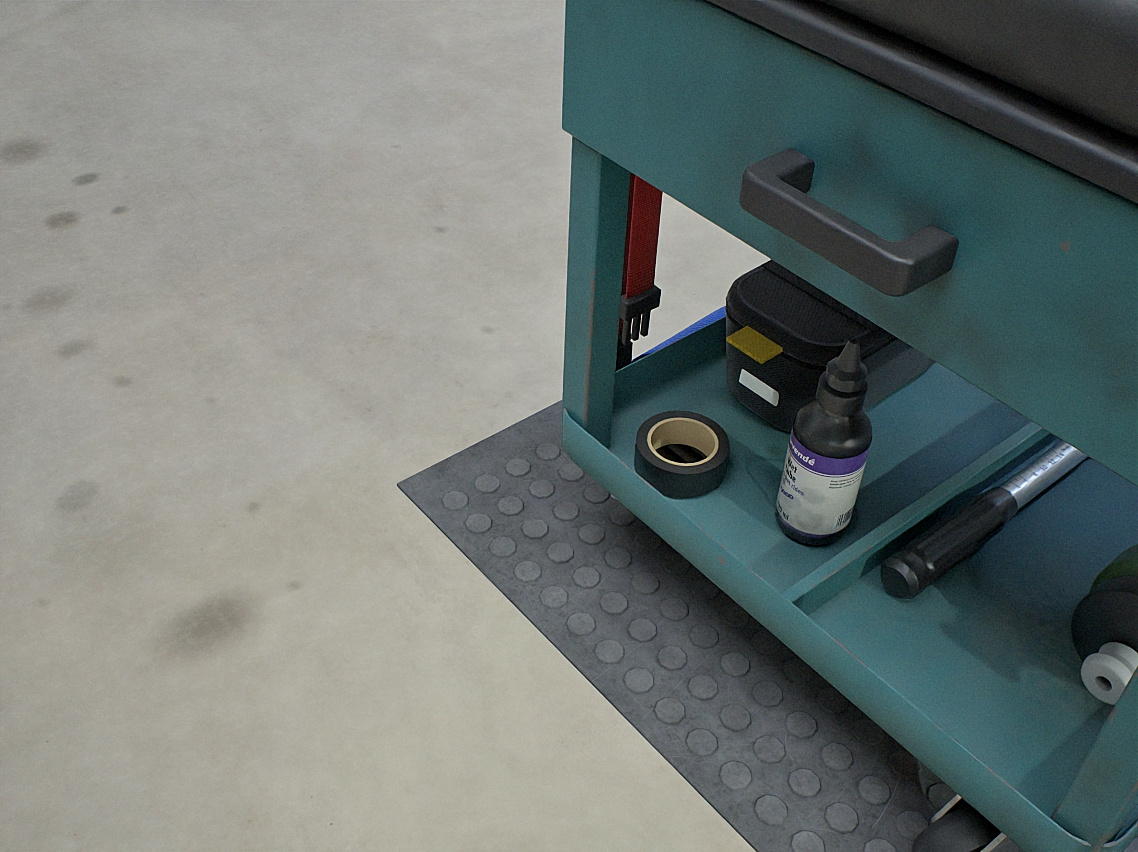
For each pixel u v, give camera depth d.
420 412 0.859
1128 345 0.381
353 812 0.623
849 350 0.584
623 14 0.505
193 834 0.612
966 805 0.583
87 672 0.684
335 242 1.019
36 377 0.877
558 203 1.074
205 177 1.092
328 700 0.674
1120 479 0.704
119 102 1.195
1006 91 0.384
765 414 0.723
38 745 0.648
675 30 0.484
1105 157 0.357
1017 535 0.668
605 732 0.663
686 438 0.710
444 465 0.815
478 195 1.081
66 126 1.156
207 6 1.372
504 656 0.700
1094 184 0.369
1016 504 0.659
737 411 0.740
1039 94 0.372
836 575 0.616
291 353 0.905
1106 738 0.463
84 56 1.269
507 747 0.655
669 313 0.955
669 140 0.515
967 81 0.389
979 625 0.619
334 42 1.310
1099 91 0.351
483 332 0.931
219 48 1.292
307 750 0.650
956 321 0.432
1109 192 0.366
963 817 0.571
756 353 0.673
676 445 0.713
